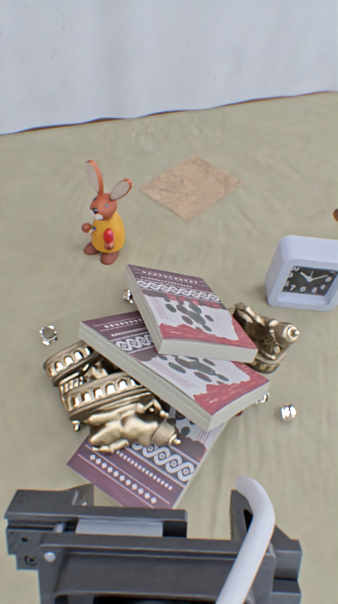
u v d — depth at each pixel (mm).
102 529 207
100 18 856
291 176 949
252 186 911
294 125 1087
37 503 217
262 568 197
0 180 836
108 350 502
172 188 876
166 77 999
